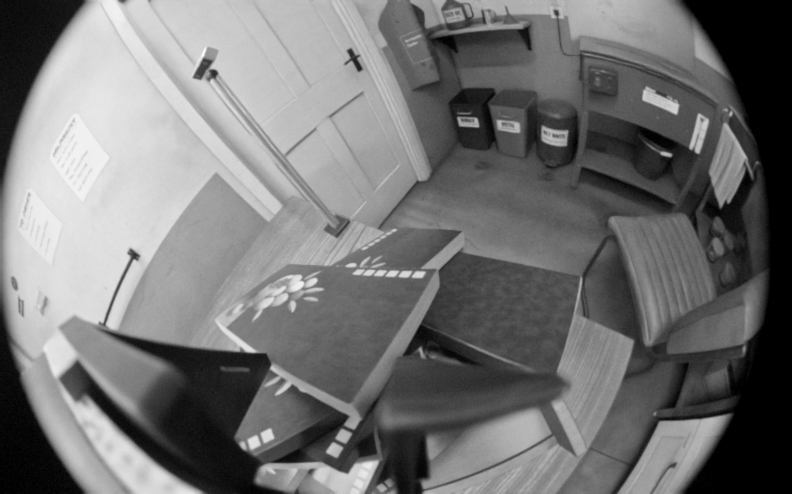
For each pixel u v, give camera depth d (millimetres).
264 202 930
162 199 608
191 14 369
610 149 910
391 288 147
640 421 351
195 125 597
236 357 82
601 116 951
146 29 257
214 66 583
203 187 721
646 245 392
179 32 386
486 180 1464
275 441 90
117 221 477
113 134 359
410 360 70
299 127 971
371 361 94
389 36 982
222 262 882
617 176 816
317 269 211
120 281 491
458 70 1478
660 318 287
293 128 953
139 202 536
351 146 1236
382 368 94
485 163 1560
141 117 427
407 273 159
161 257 662
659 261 348
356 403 78
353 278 174
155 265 647
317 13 735
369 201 1473
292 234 724
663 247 352
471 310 156
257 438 91
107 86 247
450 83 1501
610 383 193
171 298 731
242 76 689
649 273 358
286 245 704
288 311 152
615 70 438
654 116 415
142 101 401
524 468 186
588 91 628
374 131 1303
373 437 114
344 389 83
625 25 326
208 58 231
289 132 948
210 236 807
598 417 175
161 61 388
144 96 398
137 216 543
